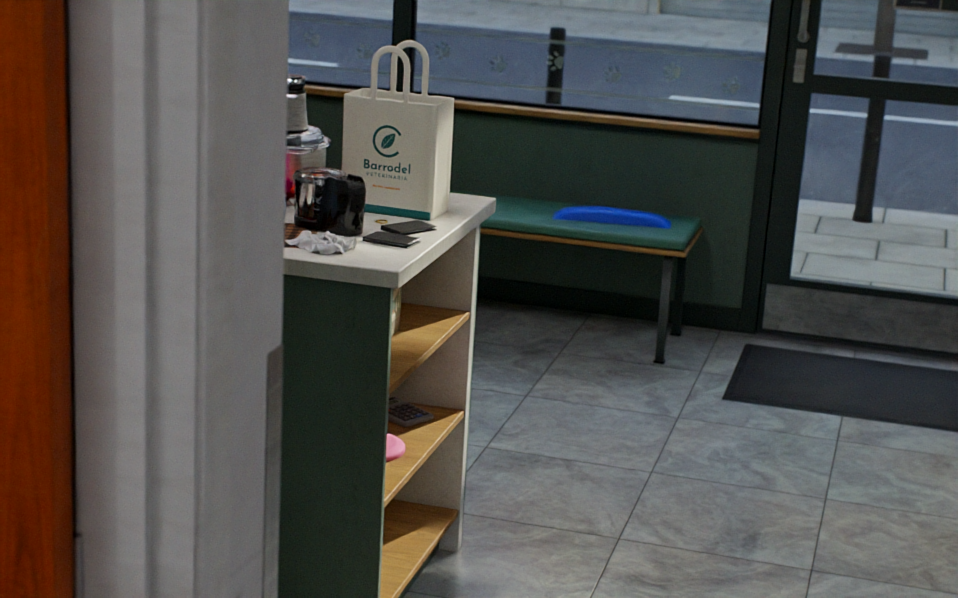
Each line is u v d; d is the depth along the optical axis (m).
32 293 1.546
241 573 1.763
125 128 1.515
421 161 3.750
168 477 1.614
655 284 6.283
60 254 1.554
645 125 6.069
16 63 1.488
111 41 1.509
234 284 1.642
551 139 6.245
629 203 6.228
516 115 6.245
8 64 1.490
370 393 3.450
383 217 3.789
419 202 3.777
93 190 1.554
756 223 6.106
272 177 1.703
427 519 4.123
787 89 5.959
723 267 6.195
